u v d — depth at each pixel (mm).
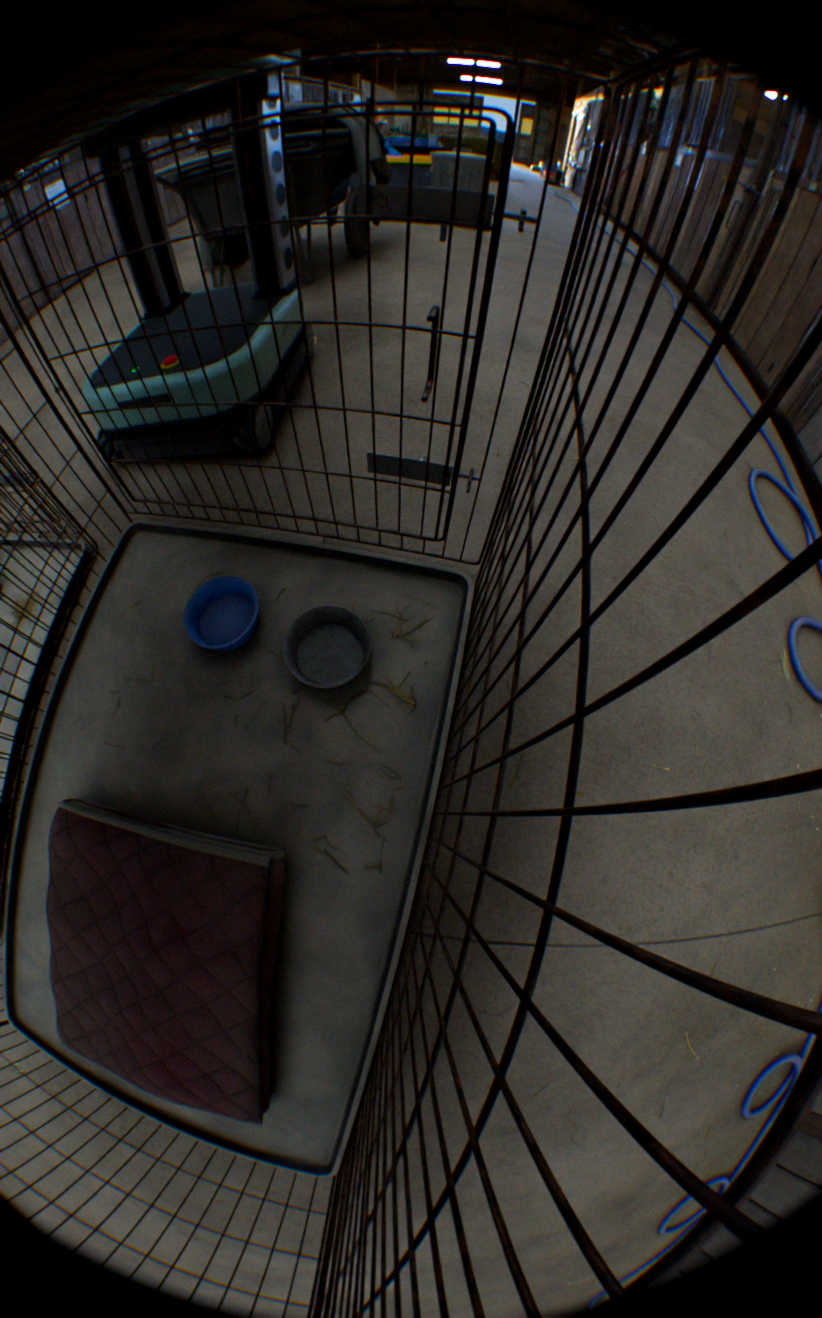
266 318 728
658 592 793
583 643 174
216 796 617
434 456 900
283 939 541
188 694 675
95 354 1182
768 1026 432
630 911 572
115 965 434
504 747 284
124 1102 349
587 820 632
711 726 691
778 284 847
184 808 607
